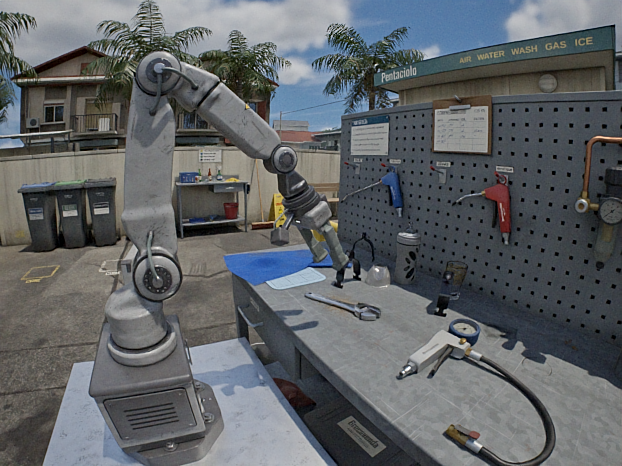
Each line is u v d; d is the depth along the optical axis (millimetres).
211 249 3744
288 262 904
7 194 2869
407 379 393
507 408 292
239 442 414
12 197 2925
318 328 557
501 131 594
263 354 1474
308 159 5822
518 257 582
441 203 788
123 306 340
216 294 2439
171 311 2048
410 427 294
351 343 504
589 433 210
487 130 620
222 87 378
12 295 1727
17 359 1068
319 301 678
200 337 1753
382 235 1020
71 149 4302
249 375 618
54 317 1598
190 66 345
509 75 2377
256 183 5315
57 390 973
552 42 1612
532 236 547
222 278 2808
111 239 3539
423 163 833
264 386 584
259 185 5120
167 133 346
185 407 342
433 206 815
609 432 200
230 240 4233
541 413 262
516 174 574
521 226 573
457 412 306
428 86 3382
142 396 305
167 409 327
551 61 1775
